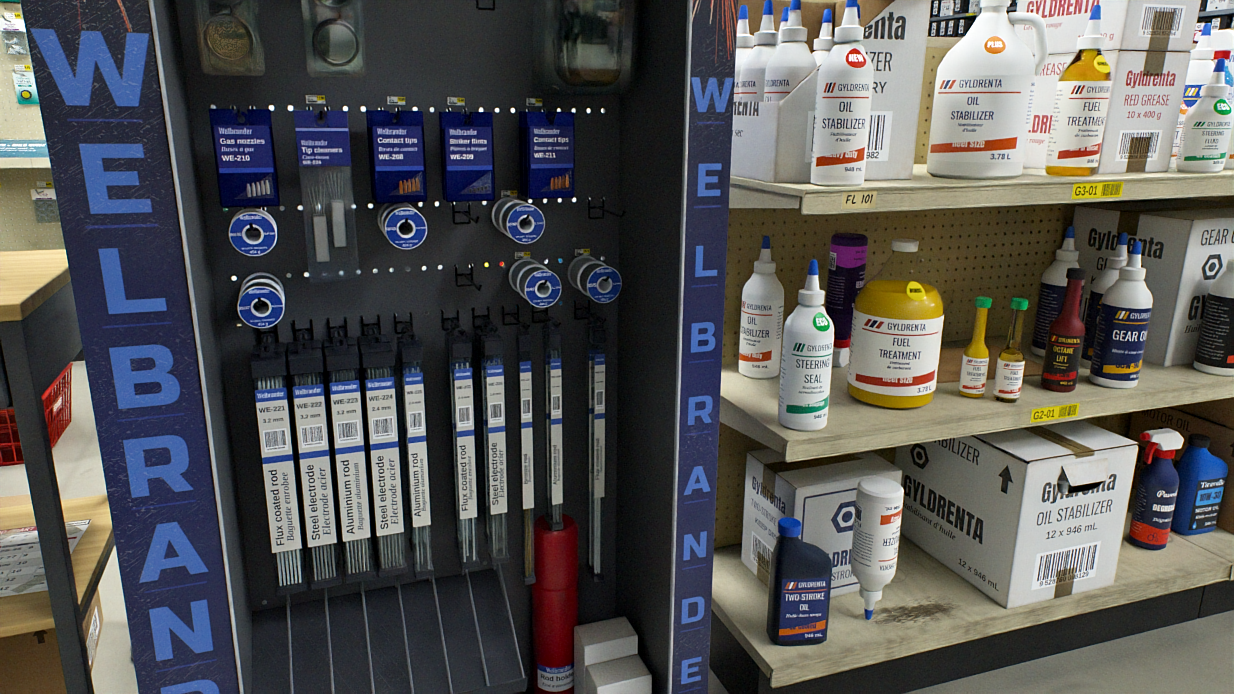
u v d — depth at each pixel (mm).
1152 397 1674
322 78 1252
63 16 909
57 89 923
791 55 1357
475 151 1266
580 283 1394
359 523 1334
